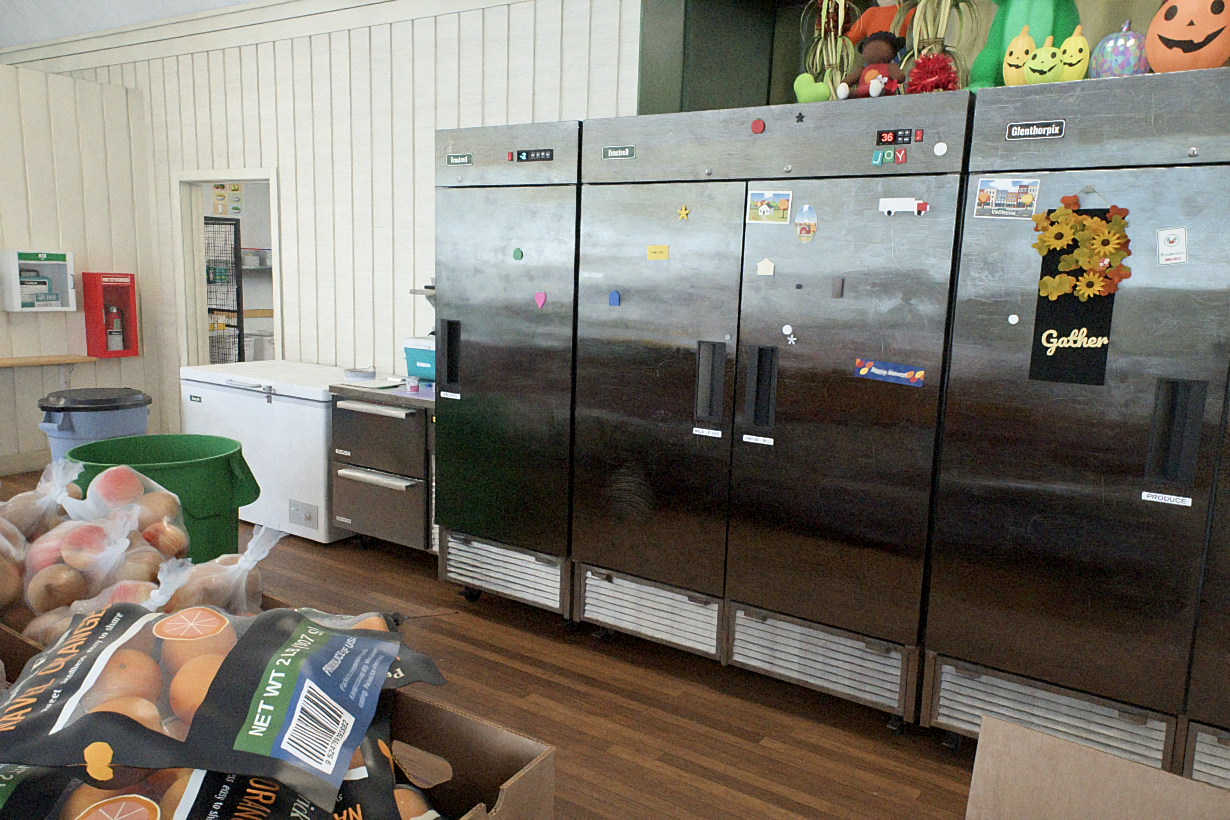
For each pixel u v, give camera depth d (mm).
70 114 6418
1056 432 2634
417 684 3419
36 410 6449
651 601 3534
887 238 2836
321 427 4841
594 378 3514
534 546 3780
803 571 3119
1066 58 2559
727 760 2966
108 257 6729
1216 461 2495
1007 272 2658
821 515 3059
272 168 6070
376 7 5384
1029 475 2687
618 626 3622
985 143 2653
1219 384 2410
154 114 6760
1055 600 2687
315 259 5971
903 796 2806
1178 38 2399
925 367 2816
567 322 3556
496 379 3793
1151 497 2523
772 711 3303
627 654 3737
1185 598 2508
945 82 2769
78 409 5081
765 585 3205
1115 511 2575
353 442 4682
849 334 2936
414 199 5431
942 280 2760
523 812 990
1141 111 2438
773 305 3070
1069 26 2780
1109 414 2556
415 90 5310
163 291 6965
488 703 3289
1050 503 2664
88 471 3414
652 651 3774
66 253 6318
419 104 5305
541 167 3541
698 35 5211
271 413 5063
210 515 3586
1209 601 2479
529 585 3864
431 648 3735
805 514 3091
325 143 5785
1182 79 2383
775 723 3217
